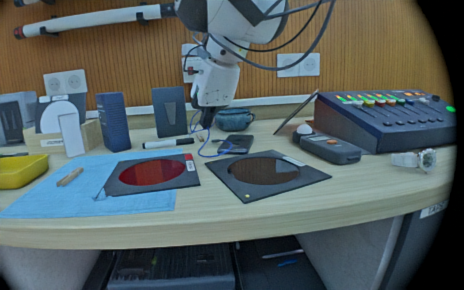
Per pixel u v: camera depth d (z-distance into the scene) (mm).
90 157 517
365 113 463
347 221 269
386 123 403
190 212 273
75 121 524
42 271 440
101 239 258
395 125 403
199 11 293
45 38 740
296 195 294
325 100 576
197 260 583
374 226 372
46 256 465
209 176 373
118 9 661
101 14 656
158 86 808
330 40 792
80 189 351
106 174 407
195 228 260
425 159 301
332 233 520
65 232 254
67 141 516
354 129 460
